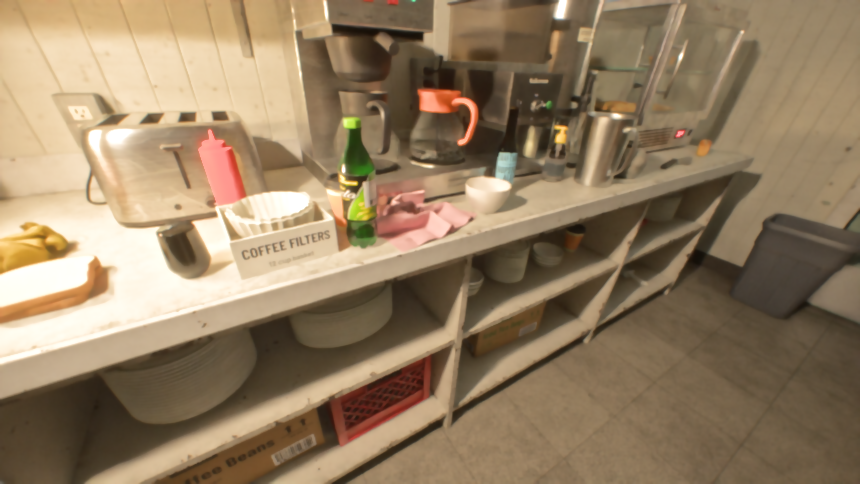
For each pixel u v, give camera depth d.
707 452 1.112
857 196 1.563
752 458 1.100
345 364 0.810
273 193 0.610
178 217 0.659
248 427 0.663
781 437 1.168
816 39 1.556
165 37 0.774
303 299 0.530
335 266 0.550
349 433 0.978
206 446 0.628
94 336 0.397
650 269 1.934
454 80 1.046
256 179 0.720
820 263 1.530
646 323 1.676
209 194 0.670
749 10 1.717
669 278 1.856
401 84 1.128
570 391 1.304
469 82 0.988
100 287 0.478
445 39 1.135
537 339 1.399
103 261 0.538
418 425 1.047
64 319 0.419
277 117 0.976
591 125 0.911
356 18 0.545
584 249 1.378
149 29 0.754
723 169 1.302
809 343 1.591
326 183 0.601
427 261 0.643
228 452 0.791
